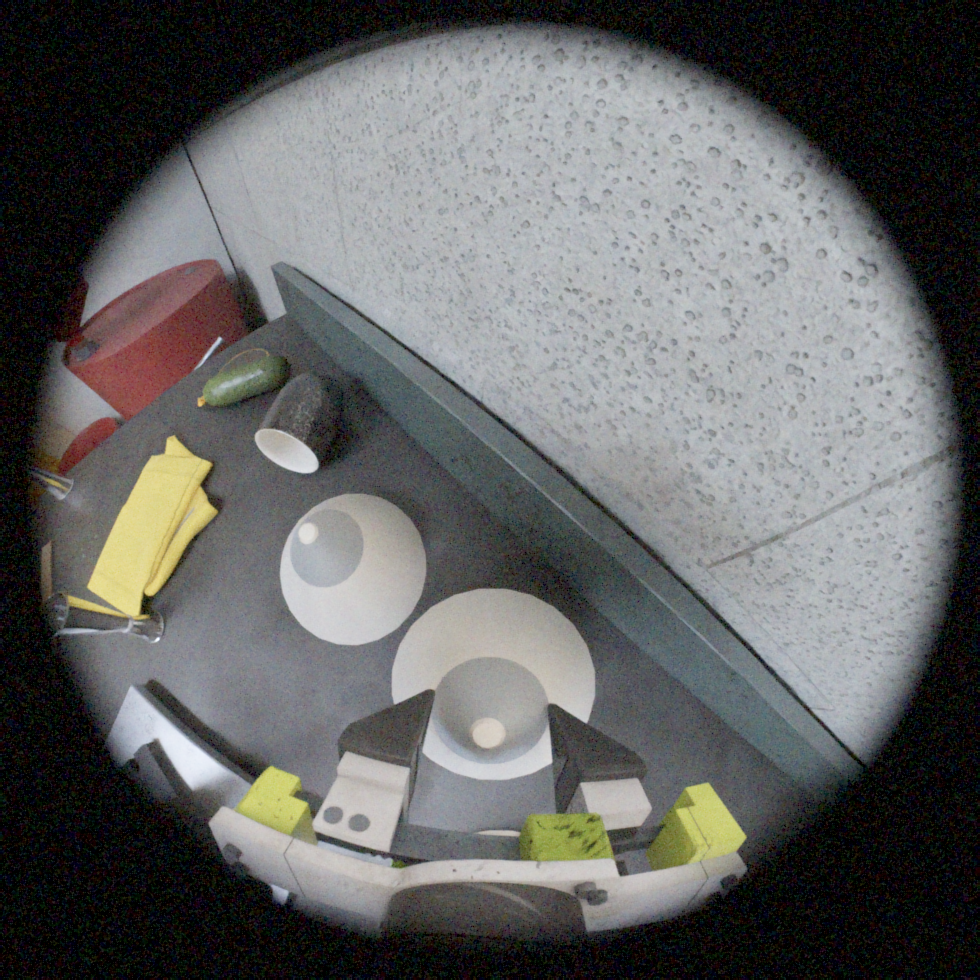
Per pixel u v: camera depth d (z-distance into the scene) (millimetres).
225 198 427
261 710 186
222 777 136
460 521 301
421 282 212
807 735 136
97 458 254
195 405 322
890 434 62
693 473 155
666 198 77
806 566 121
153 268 585
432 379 250
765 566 146
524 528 275
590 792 69
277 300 588
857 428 72
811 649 139
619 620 254
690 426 140
